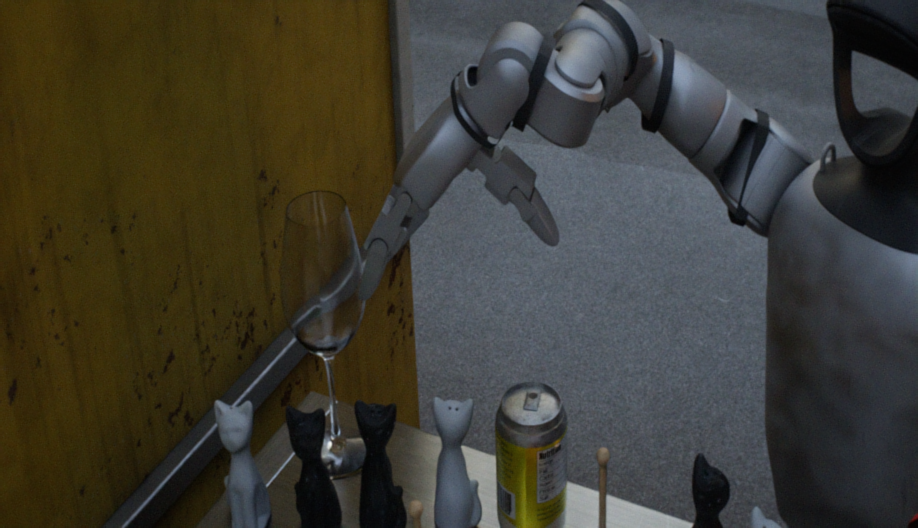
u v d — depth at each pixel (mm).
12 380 1130
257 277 1467
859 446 1113
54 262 1157
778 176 1157
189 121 1306
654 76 1162
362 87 1609
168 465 1352
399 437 1306
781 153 1154
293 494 1245
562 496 1159
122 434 1288
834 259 1091
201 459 1385
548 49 1026
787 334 1143
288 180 1492
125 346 1271
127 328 1269
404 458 1280
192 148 1318
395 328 1794
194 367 1384
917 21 956
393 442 1300
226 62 1346
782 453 1206
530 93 1021
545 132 1028
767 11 4543
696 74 1161
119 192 1225
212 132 1345
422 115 4003
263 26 1395
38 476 1181
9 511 1151
